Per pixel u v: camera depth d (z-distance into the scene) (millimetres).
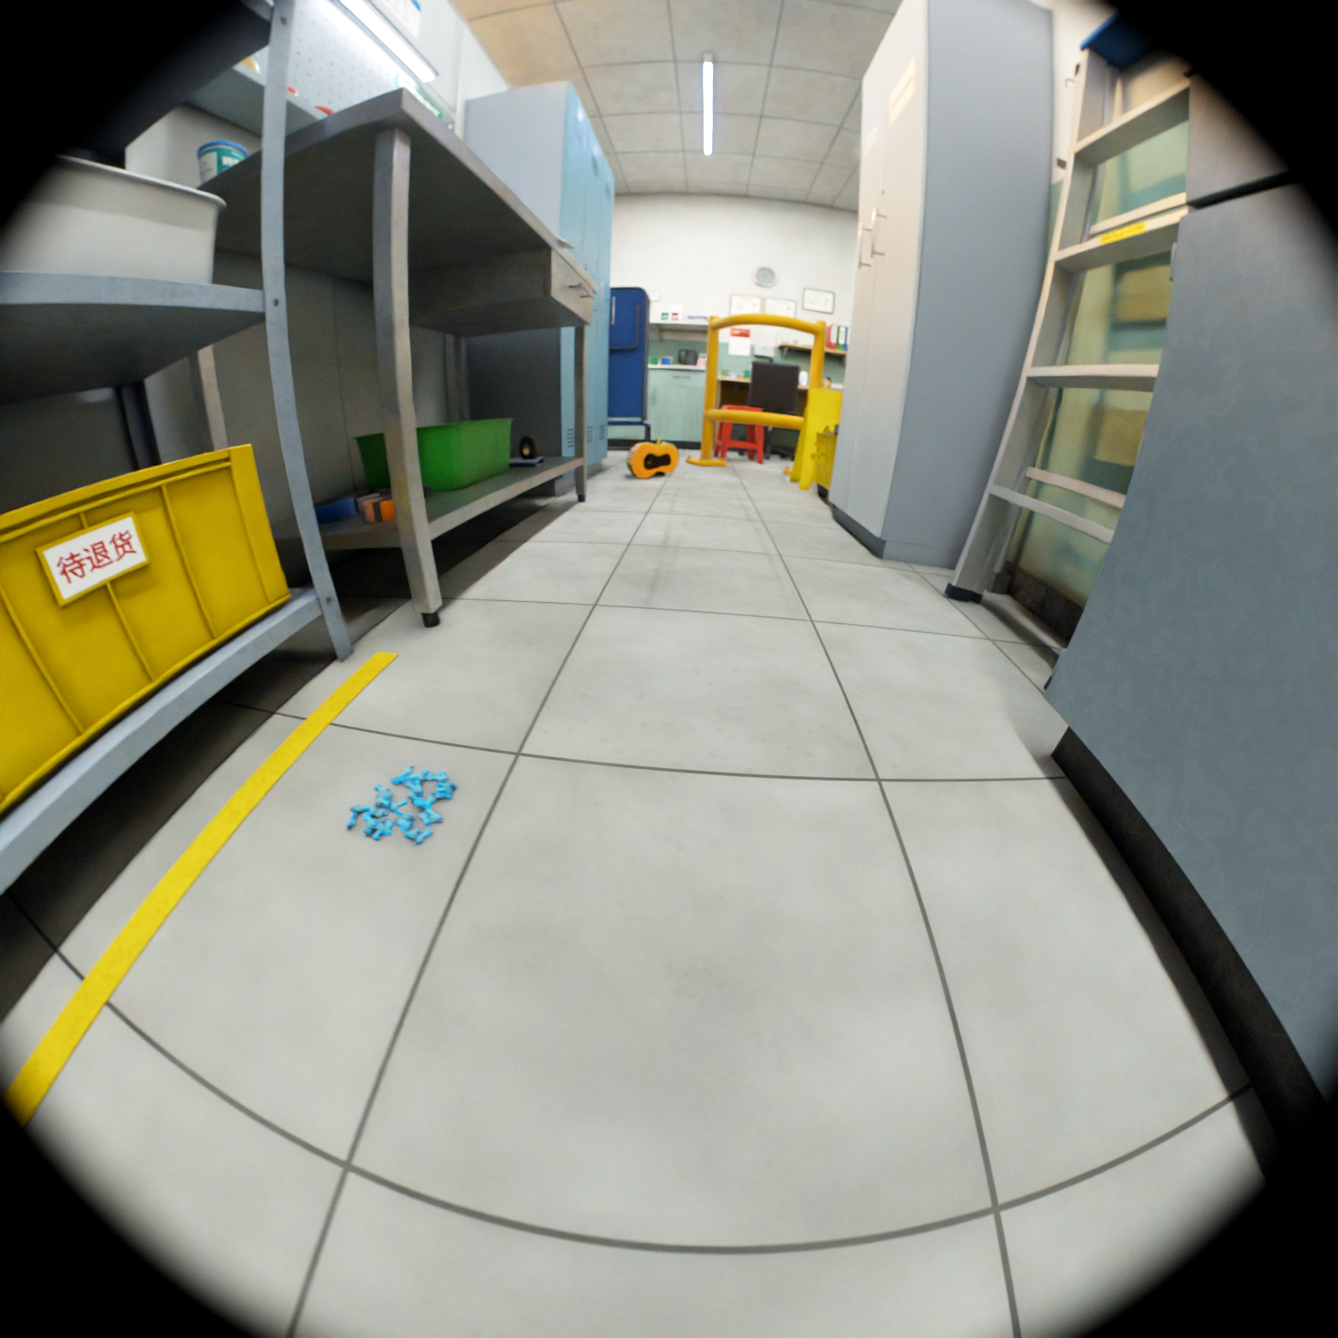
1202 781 214
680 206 3112
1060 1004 214
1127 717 309
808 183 2591
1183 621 246
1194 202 123
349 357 890
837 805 418
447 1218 118
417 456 579
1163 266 357
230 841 307
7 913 138
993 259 686
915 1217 118
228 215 326
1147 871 283
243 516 408
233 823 324
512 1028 229
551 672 608
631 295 2058
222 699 495
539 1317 80
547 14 859
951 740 505
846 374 1330
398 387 495
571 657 644
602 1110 189
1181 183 241
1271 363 121
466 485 945
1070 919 276
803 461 2153
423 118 288
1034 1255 78
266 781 380
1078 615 757
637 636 707
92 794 210
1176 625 254
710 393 2673
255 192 304
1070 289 532
